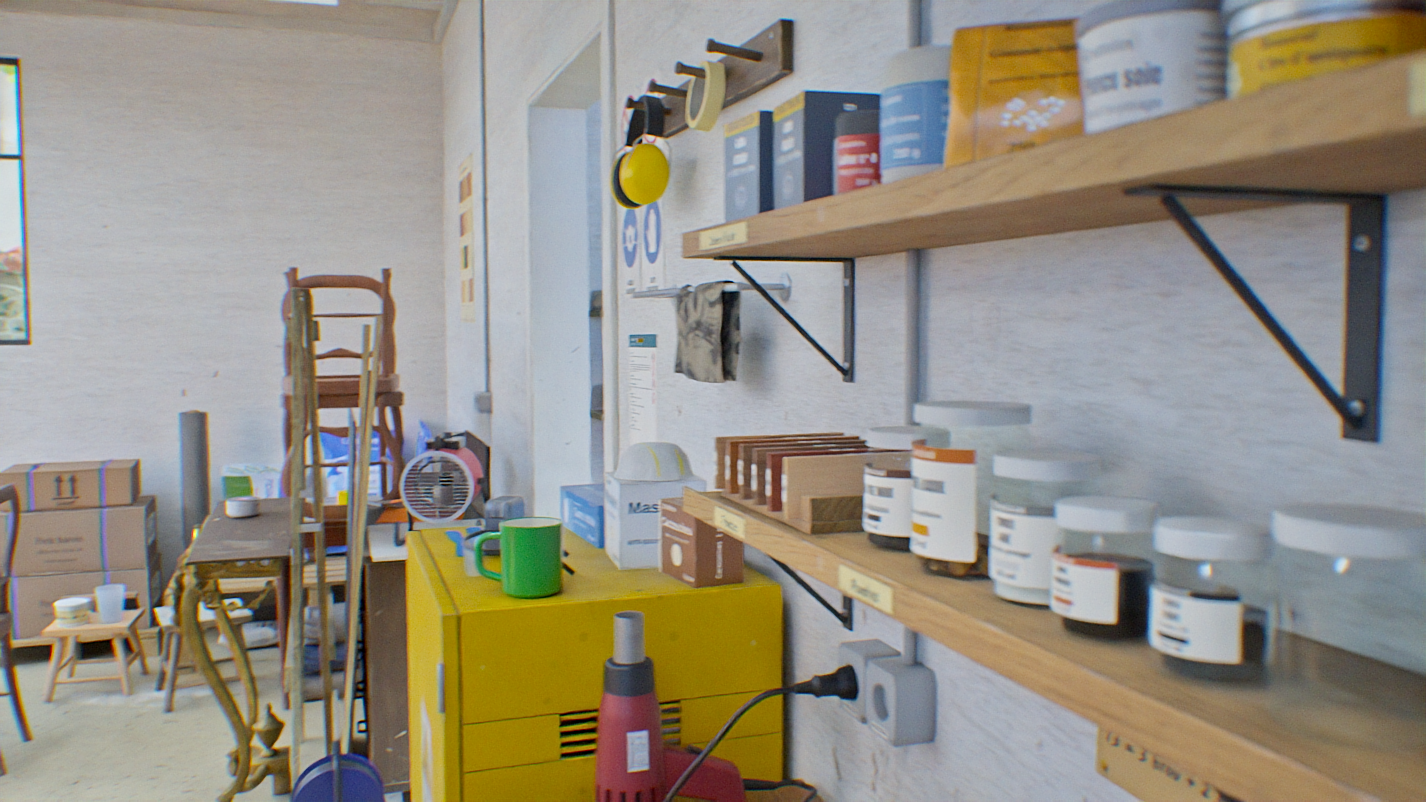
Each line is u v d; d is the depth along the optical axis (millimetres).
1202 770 563
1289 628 758
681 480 1666
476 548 1502
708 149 1862
